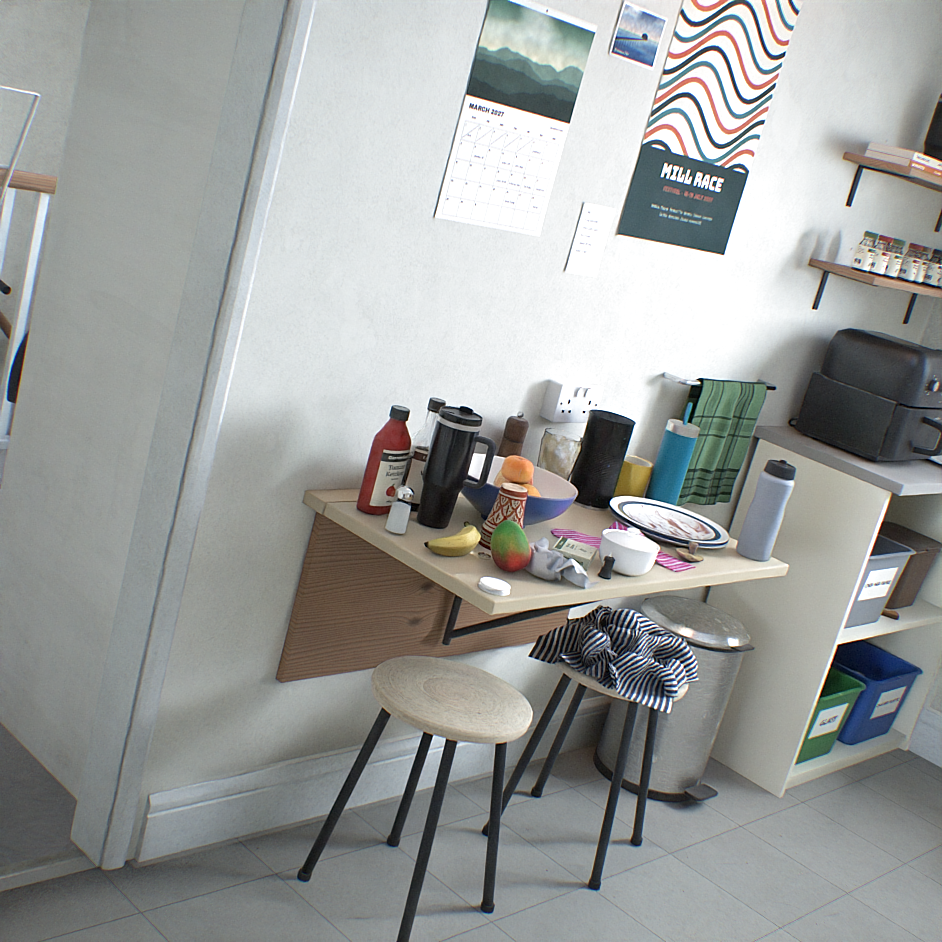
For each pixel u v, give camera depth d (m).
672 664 2.841
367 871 2.691
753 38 2.940
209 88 2.350
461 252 2.554
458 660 3.015
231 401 2.297
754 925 2.868
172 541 2.307
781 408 3.619
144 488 2.354
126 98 2.527
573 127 2.645
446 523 2.475
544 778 3.155
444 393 2.664
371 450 2.426
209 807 2.601
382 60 2.256
